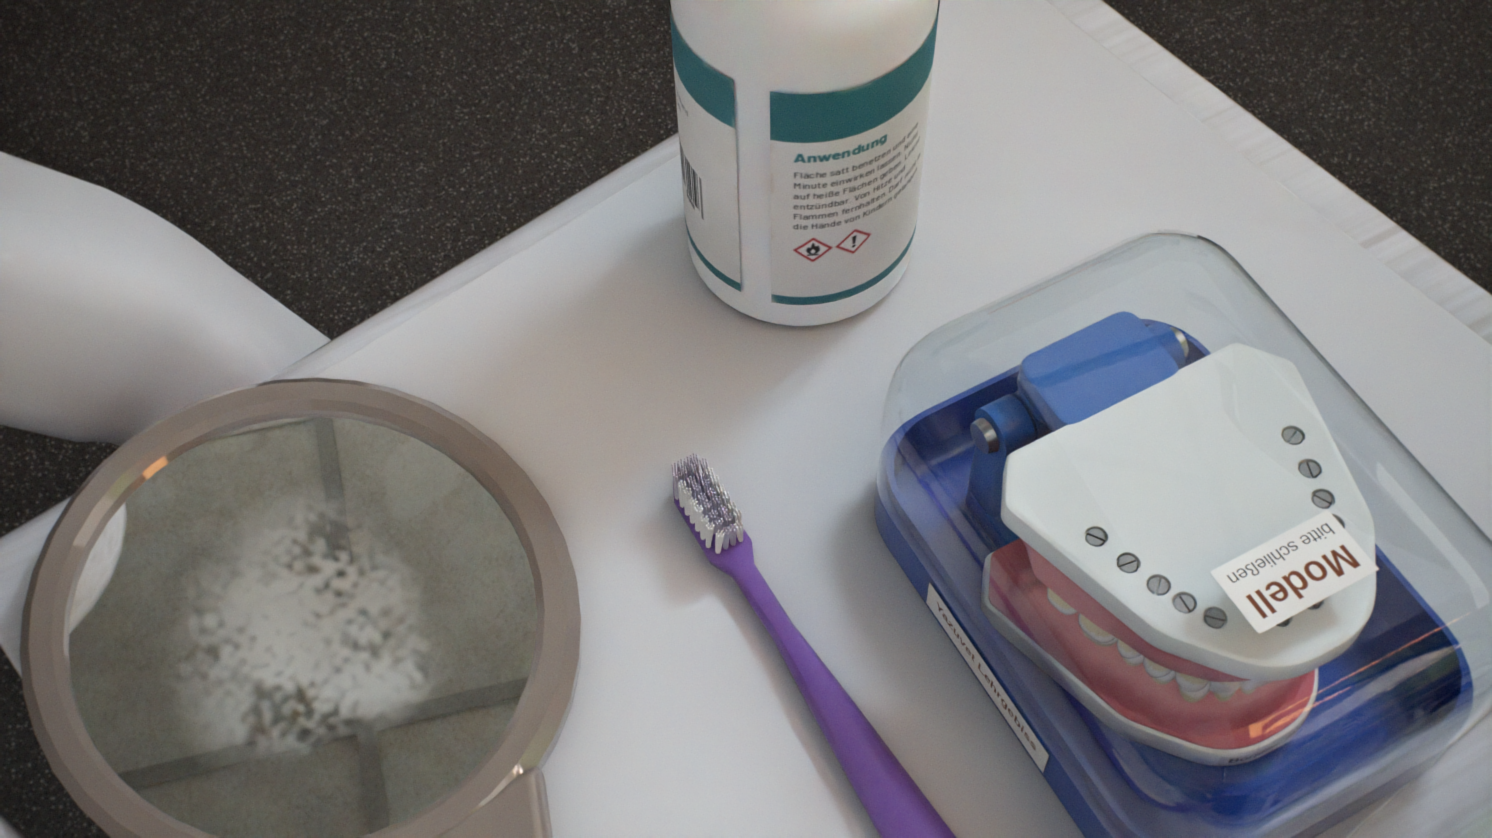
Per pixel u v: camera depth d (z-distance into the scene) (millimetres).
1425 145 1705
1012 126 524
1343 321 484
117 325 481
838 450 464
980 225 504
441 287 498
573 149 1717
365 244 1657
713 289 486
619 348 482
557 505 456
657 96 1753
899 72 410
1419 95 1739
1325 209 508
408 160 1712
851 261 460
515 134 1729
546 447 466
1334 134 1714
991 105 528
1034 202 508
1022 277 494
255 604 433
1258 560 367
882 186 441
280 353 517
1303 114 1728
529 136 1727
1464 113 1725
